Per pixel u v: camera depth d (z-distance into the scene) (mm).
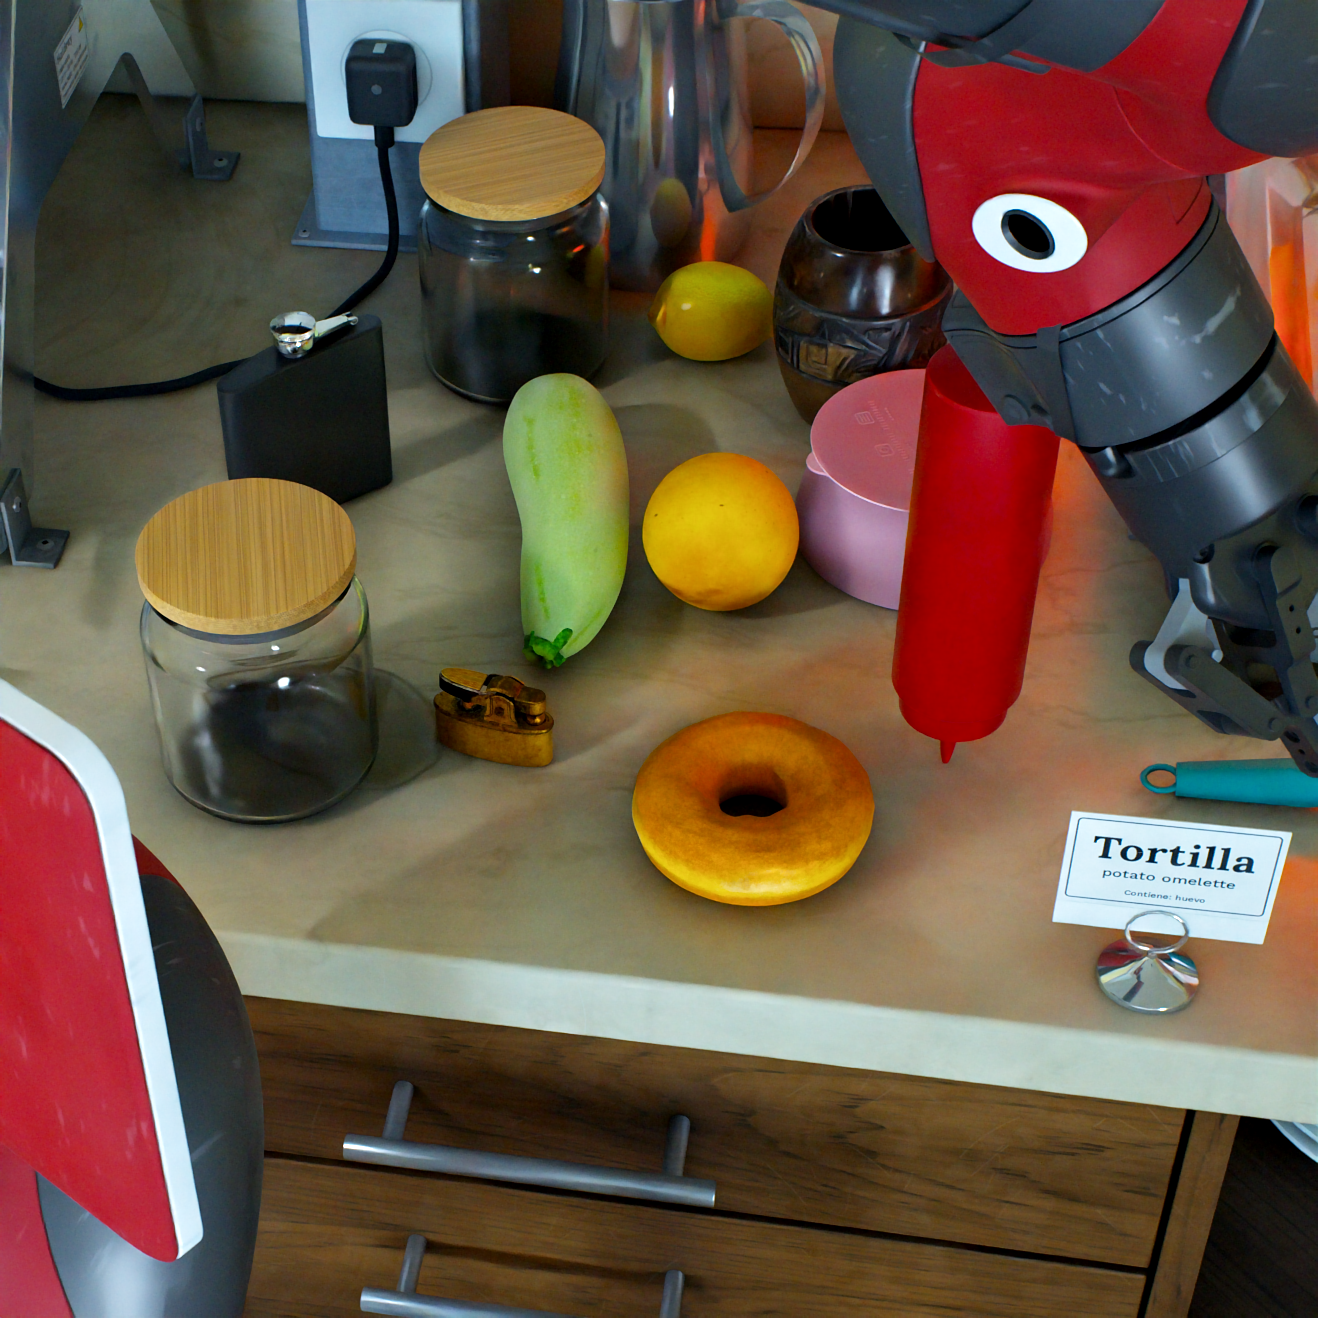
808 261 1256
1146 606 1215
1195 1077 1039
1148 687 1176
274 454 1254
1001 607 1052
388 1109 1185
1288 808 1117
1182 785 1113
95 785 487
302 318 1228
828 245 1248
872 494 1197
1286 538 933
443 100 1394
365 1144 1165
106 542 1293
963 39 686
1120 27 671
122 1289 697
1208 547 920
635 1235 1240
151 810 1154
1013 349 888
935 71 812
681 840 1079
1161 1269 1177
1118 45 676
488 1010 1098
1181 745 1148
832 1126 1153
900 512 1205
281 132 1564
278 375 1226
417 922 1097
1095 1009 1044
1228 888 1011
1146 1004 1039
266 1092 1219
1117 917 1033
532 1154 1212
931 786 1138
